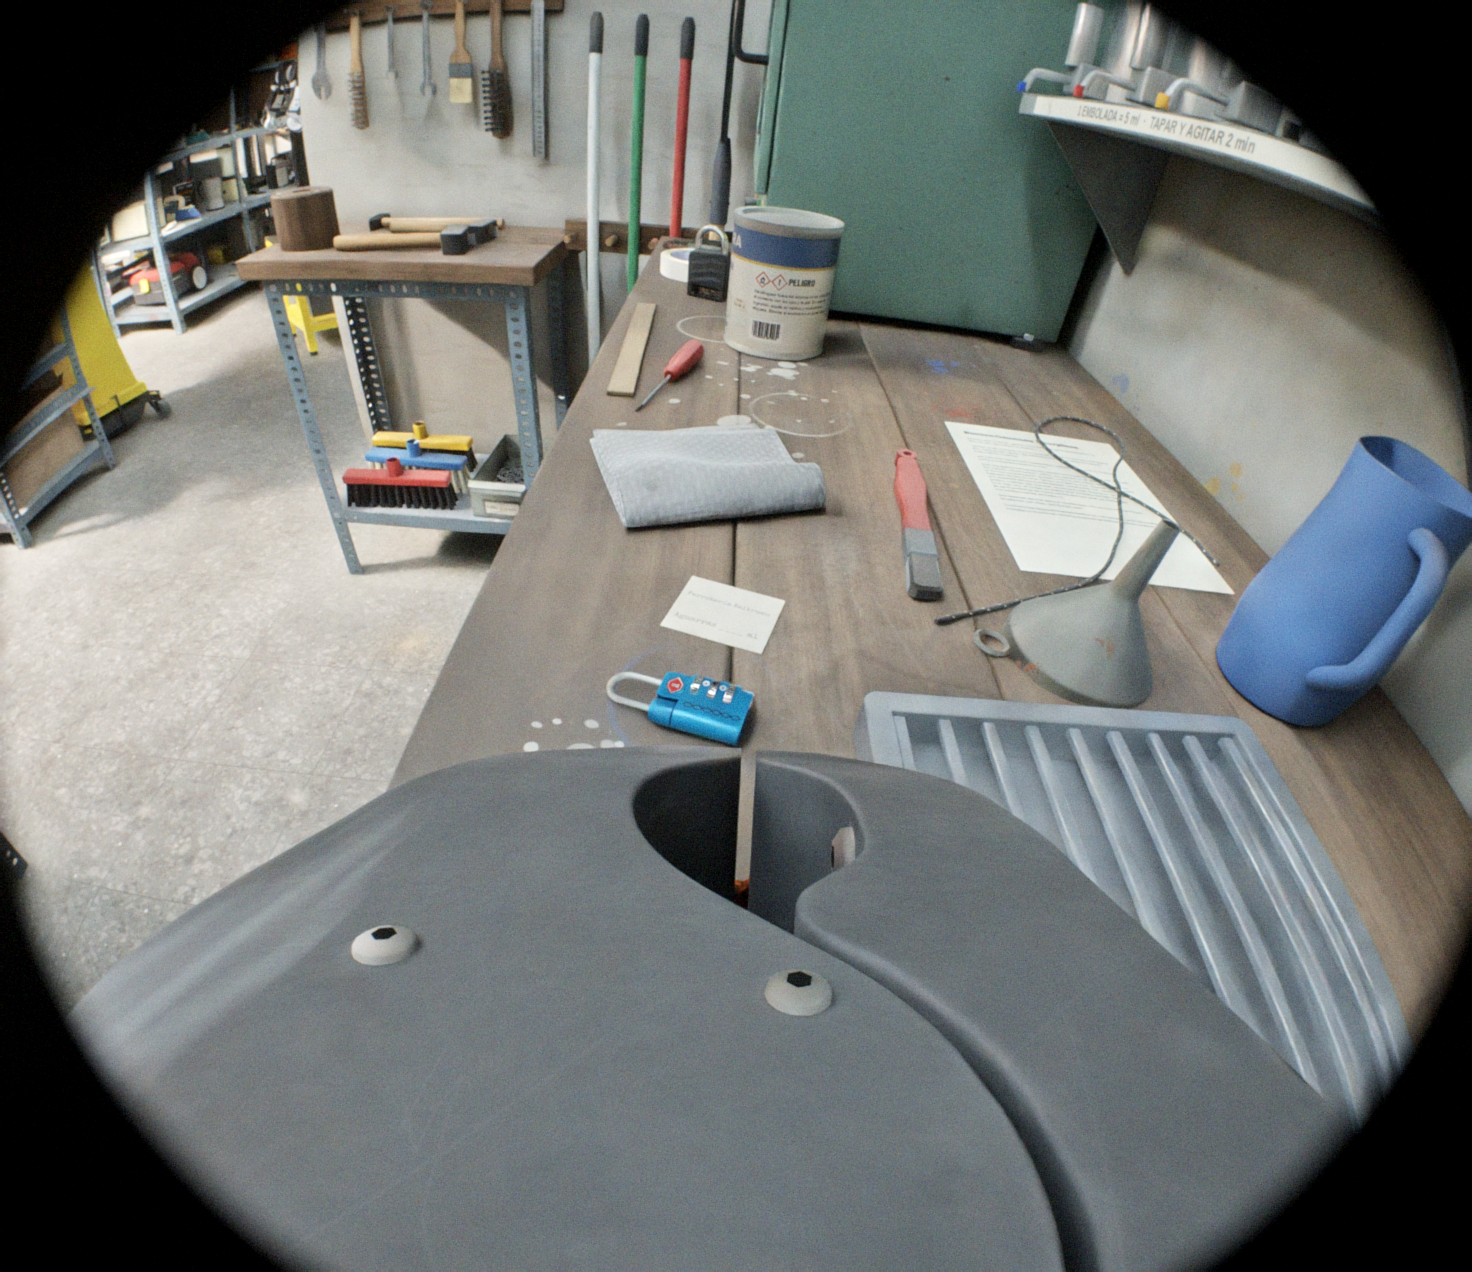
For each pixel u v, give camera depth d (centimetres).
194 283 303.8
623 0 114.8
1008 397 68.8
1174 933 25.4
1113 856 28.0
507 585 37.6
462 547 184.6
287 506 191.4
